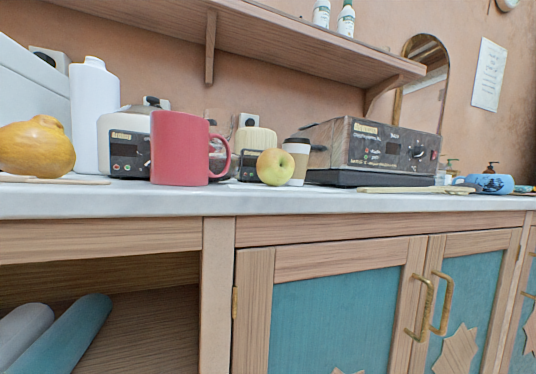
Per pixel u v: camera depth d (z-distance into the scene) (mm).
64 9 552
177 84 670
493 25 1210
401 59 738
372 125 449
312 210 272
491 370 564
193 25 588
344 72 798
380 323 380
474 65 1196
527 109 1469
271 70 773
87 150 397
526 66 1391
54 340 388
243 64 735
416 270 386
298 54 698
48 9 541
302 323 314
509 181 562
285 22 571
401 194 374
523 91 1419
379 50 698
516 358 637
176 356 458
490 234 466
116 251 208
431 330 401
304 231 286
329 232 302
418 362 429
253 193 242
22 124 221
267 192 252
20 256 182
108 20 587
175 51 656
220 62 707
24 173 222
